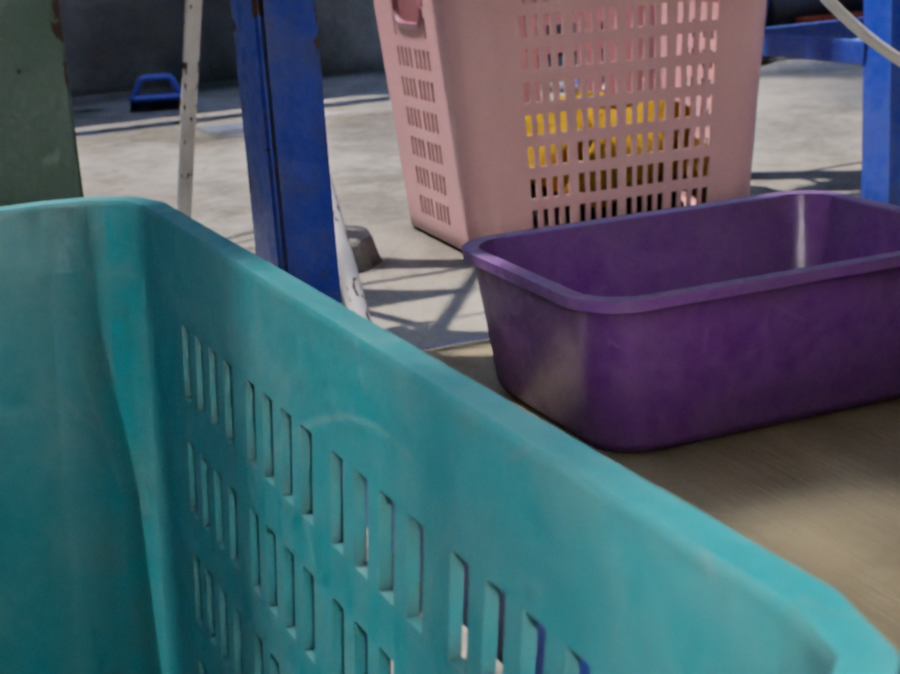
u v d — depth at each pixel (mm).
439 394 288
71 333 525
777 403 540
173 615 514
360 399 326
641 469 516
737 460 518
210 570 461
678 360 516
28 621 535
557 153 1717
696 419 528
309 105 635
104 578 541
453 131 1705
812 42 1942
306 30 627
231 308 413
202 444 456
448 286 1627
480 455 272
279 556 393
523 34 1973
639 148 1760
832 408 552
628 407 517
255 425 411
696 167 1791
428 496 296
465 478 279
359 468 331
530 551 257
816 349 538
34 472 528
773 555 205
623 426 521
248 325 399
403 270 1714
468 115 1675
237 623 442
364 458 327
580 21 1677
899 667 174
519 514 259
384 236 1903
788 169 2175
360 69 3914
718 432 535
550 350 543
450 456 284
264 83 594
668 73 1736
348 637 348
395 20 1800
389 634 323
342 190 2246
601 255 625
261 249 635
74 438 531
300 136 637
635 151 1752
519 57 1664
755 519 468
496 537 269
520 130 1692
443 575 293
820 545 446
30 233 516
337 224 1270
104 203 517
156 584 529
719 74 1760
